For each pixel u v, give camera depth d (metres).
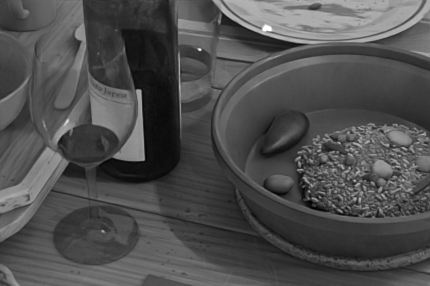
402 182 0.886
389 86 0.988
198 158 0.973
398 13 1.127
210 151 0.980
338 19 1.136
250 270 0.864
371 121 0.987
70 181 0.948
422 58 0.969
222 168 0.866
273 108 0.978
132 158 0.924
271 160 0.944
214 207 0.922
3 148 0.915
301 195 0.908
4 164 0.898
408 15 1.119
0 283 0.757
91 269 0.865
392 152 0.907
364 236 0.820
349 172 0.893
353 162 0.896
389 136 0.919
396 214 0.874
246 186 0.838
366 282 0.853
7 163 0.899
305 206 0.897
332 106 1.000
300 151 0.939
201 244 0.887
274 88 0.976
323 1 1.164
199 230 0.900
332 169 0.900
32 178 0.860
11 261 0.872
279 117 0.961
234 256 0.876
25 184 0.854
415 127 0.980
